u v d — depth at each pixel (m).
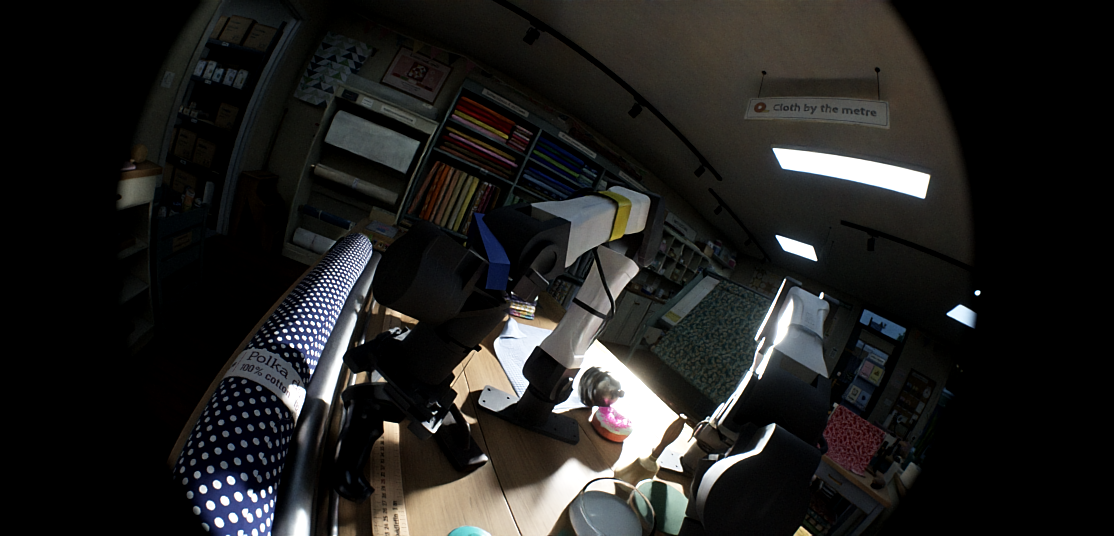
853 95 0.704
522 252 0.230
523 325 0.928
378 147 2.108
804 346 0.186
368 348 0.239
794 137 1.336
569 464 0.397
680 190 3.816
